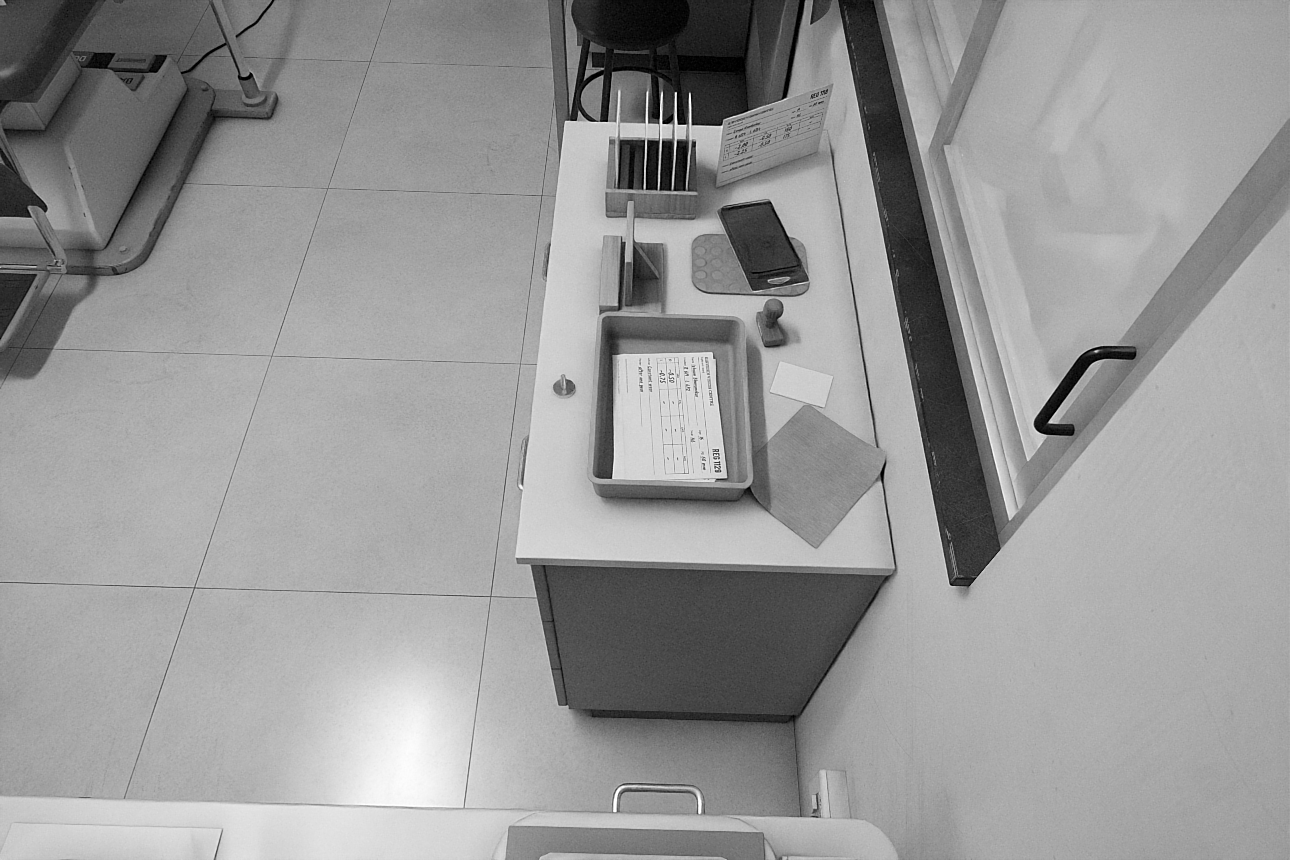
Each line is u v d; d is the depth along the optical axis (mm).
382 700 1623
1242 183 511
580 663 1345
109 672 1639
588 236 1309
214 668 1649
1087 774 588
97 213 2163
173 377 2029
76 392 1998
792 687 1423
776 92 1903
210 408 1983
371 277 2223
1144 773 524
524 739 1590
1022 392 814
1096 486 588
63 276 2198
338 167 2456
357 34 2821
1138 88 638
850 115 1325
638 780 1555
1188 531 489
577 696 1490
